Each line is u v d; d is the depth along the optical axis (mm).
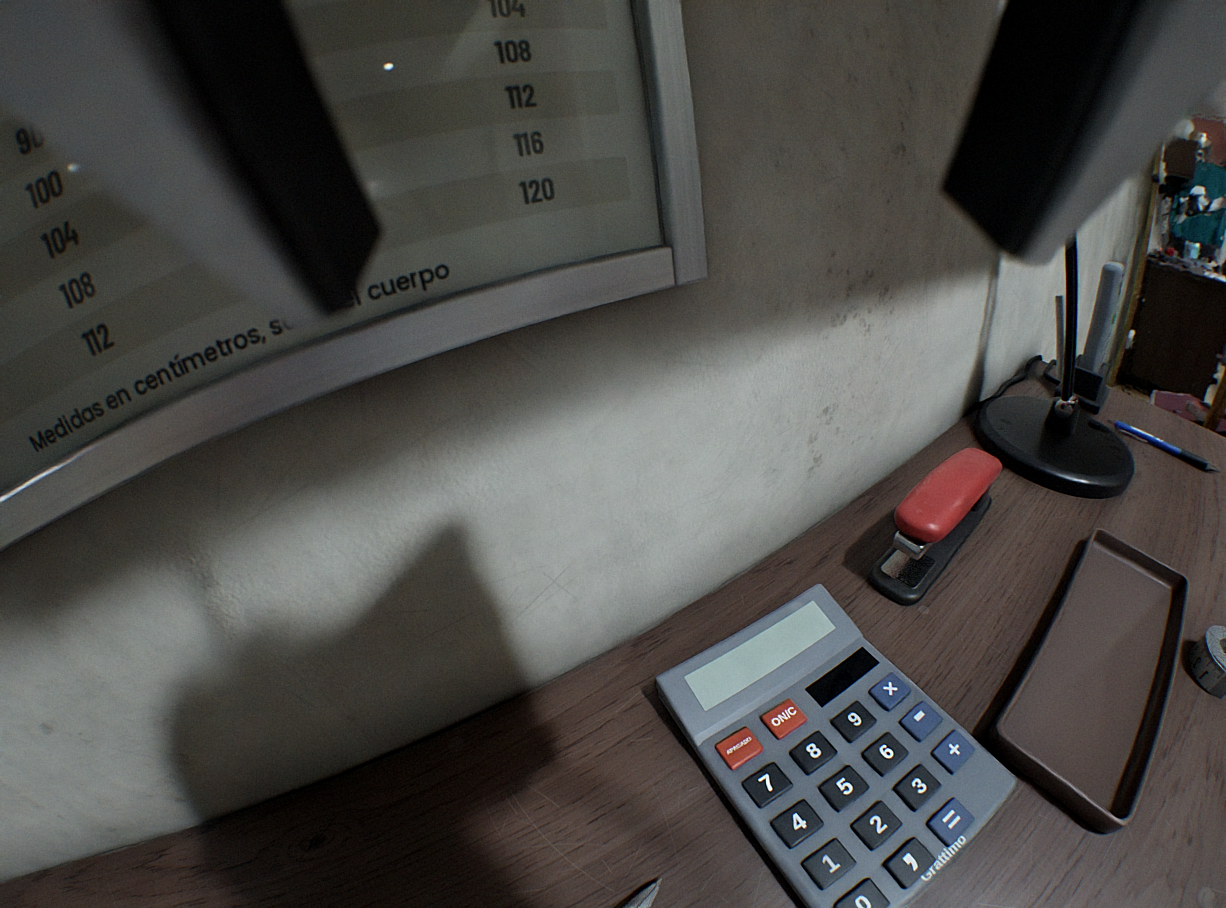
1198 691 131
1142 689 148
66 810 114
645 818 174
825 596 239
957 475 251
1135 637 173
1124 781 117
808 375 250
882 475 358
